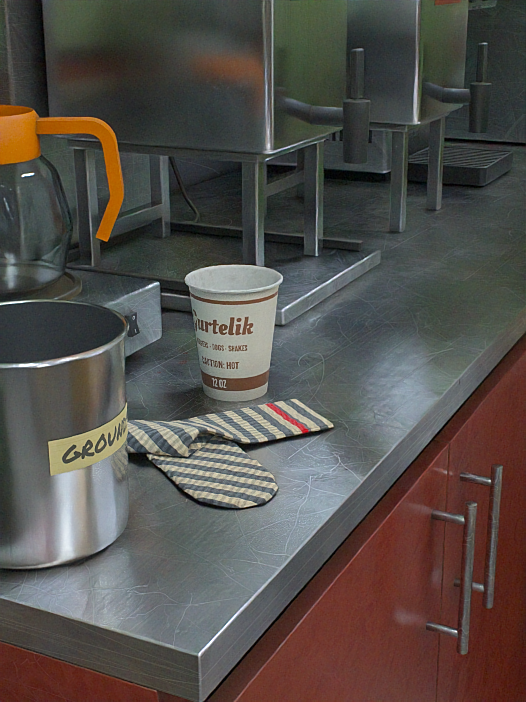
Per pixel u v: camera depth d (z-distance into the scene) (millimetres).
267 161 2102
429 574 1128
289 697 823
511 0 2325
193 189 1966
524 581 1600
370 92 1588
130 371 1101
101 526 755
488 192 1927
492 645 1461
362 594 943
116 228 1428
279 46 1202
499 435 1323
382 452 918
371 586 962
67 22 1285
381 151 1994
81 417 719
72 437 718
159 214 1517
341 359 1131
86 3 1267
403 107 1573
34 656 717
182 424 927
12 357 822
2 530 729
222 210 1802
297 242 1502
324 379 1078
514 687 1648
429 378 1079
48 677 717
